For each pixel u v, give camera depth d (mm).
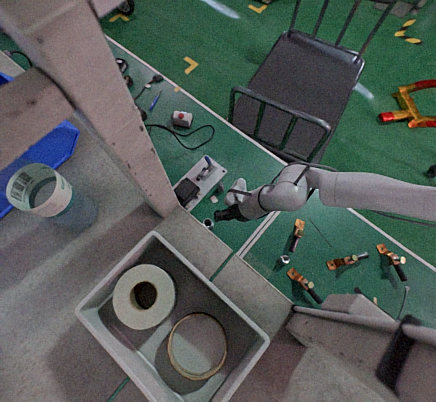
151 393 320
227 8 2572
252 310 413
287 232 968
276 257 937
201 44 2402
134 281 378
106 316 405
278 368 384
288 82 1858
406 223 1781
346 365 226
